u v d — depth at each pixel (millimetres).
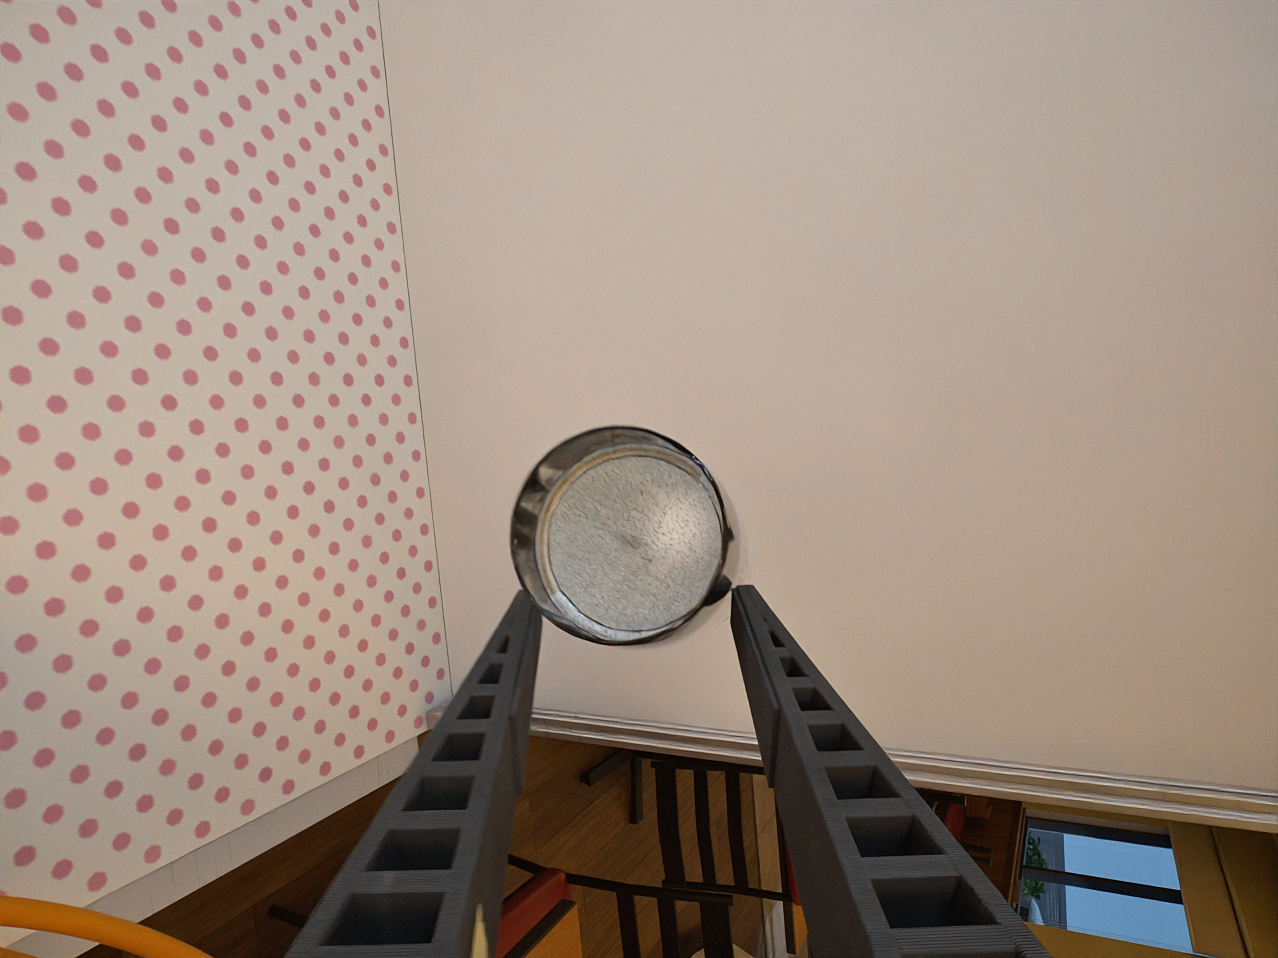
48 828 490
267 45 648
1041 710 542
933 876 95
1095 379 505
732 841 2203
